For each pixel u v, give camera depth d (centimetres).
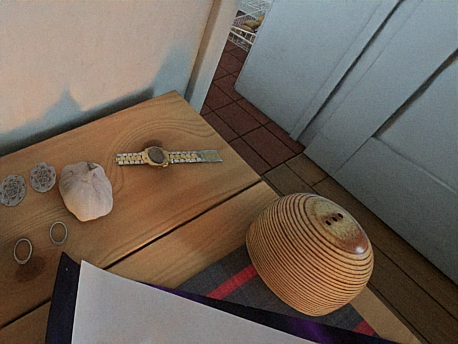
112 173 30.5
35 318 21.3
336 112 91.7
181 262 23.6
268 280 21.5
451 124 68.6
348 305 20.7
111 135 34.6
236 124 118.8
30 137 37.4
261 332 19.7
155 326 20.3
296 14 100.9
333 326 19.8
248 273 22.6
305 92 103.7
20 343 20.2
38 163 32.1
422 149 74.5
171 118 36.2
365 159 86.4
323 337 19.4
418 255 78.4
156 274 23.0
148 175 30.0
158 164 30.3
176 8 35.2
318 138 98.9
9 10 26.2
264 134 113.9
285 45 107.2
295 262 19.2
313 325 19.9
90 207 24.5
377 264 77.3
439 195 72.2
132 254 24.3
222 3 36.1
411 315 68.8
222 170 30.0
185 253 24.1
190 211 26.8
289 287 20.0
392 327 19.7
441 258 74.2
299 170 100.6
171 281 22.6
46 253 24.7
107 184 26.1
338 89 93.2
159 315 20.8
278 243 20.3
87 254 24.5
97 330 20.1
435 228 74.2
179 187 28.8
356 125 87.0
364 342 19.1
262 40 115.9
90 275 22.7
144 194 28.4
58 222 26.6
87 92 37.1
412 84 73.1
